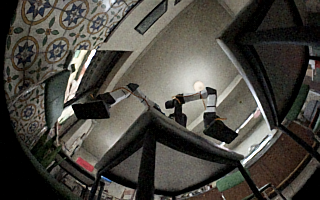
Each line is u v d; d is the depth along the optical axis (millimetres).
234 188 892
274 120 347
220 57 2576
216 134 343
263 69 241
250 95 2944
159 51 2405
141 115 273
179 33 2368
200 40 2445
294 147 579
